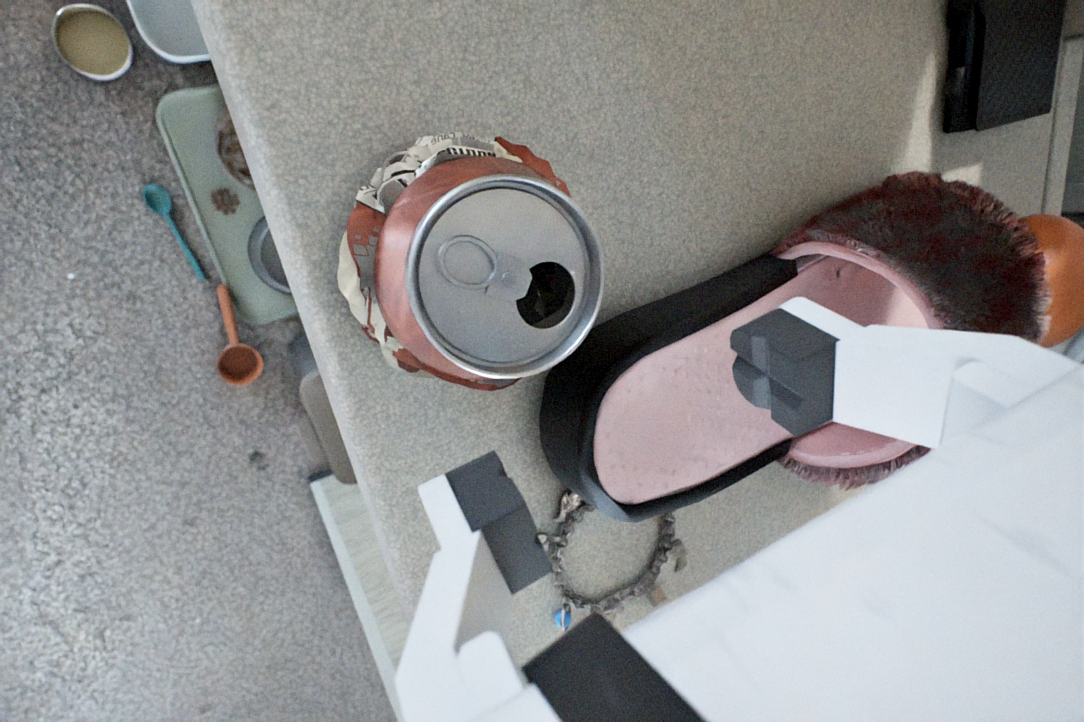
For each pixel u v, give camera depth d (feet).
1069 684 0.169
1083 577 0.188
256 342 3.447
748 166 0.810
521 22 0.628
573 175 0.700
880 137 0.907
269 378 3.530
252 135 0.554
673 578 0.963
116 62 2.841
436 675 0.246
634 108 0.712
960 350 0.309
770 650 0.195
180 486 3.472
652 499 0.751
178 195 3.096
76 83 2.806
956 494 0.220
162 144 3.010
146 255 3.104
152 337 3.213
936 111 0.946
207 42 0.581
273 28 0.535
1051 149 1.118
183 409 3.372
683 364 0.723
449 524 0.313
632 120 0.715
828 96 0.840
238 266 3.295
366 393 0.660
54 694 3.470
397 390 0.675
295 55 0.547
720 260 0.832
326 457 2.913
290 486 3.755
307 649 4.104
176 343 3.270
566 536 0.833
